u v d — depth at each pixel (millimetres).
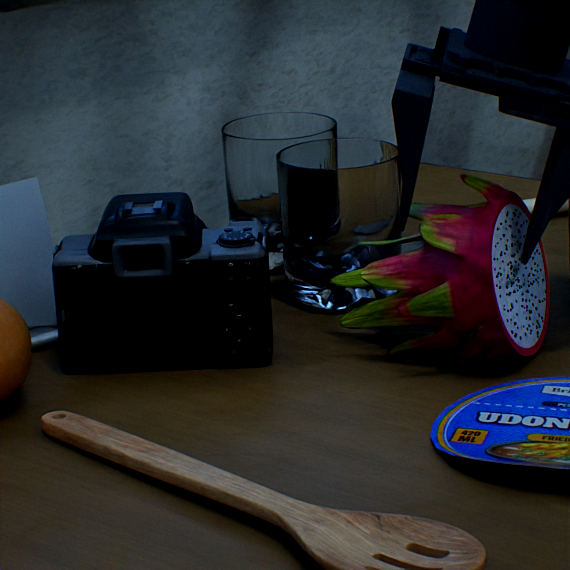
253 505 774
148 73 1219
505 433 862
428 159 1514
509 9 918
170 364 971
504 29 922
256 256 947
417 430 874
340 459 845
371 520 751
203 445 871
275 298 1082
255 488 787
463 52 928
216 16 1265
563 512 777
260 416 903
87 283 956
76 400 939
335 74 1388
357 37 1403
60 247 982
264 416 902
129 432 893
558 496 792
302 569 740
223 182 1303
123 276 947
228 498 787
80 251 960
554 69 935
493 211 930
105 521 795
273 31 1318
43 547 774
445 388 925
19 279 1015
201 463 820
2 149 1124
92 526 791
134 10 1197
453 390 921
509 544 750
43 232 1026
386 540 740
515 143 1624
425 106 917
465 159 1561
